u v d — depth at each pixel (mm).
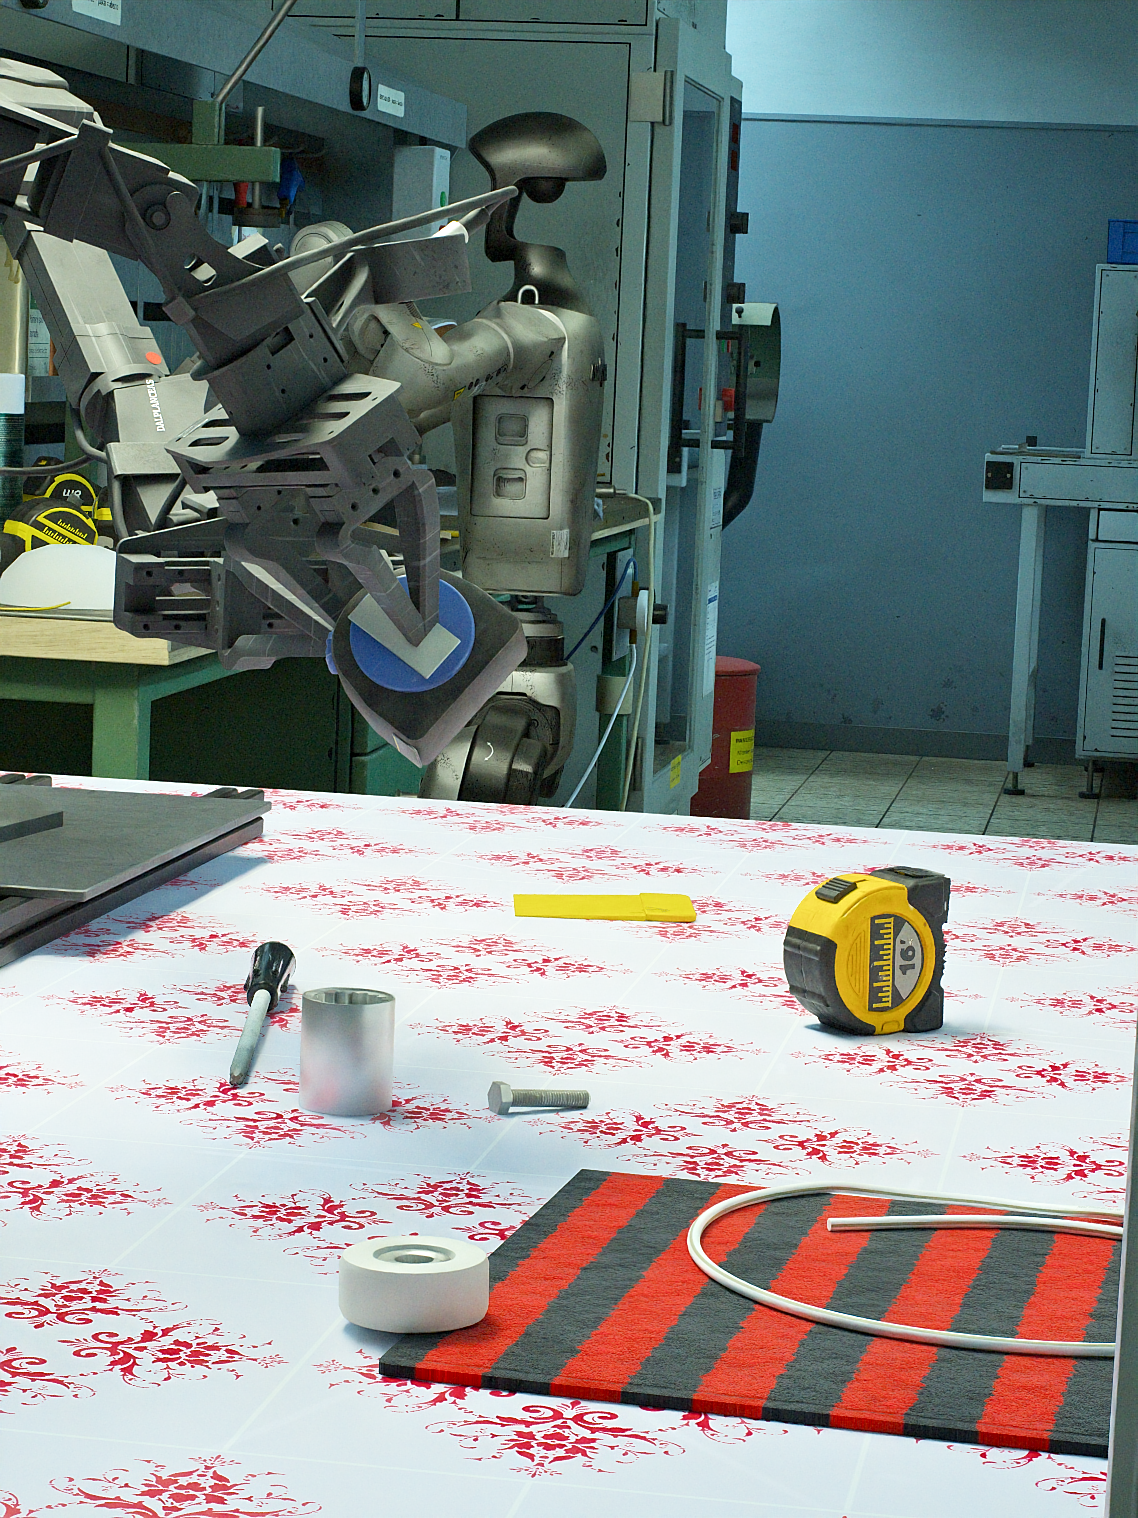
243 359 1416
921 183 9441
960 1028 1716
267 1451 1022
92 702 2940
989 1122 1506
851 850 2317
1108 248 8852
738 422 6355
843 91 9449
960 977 1857
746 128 9505
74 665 2939
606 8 5672
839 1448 1047
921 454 9523
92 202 1381
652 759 5877
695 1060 1611
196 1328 1144
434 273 1458
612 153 5697
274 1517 965
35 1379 1081
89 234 1384
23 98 1840
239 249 1426
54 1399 1062
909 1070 1609
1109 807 8665
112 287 1785
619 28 5673
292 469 1424
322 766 3786
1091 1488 1019
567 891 2092
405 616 1447
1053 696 9535
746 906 2065
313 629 1516
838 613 9610
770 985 1810
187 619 1575
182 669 3070
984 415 9482
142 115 4626
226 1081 1523
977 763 9490
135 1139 1407
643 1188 1345
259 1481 995
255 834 2250
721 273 6371
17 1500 969
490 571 3477
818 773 9109
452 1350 1118
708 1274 1217
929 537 9544
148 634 1565
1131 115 9326
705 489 6347
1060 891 2176
